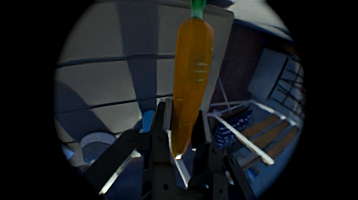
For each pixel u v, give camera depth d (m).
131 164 1.410
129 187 1.771
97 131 0.325
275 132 0.555
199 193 0.062
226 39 0.347
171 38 0.277
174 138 0.111
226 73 1.219
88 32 0.198
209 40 0.080
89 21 0.188
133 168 1.481
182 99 0.092
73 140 0.310
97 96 0.275
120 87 0.289
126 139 0.065
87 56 0.220
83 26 0.188
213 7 0.277
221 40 0.342
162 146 0.072
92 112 0.291
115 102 0.309
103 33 0.212
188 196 0.058
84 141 0.302
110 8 0.193
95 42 0.214
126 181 1.614
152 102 0.357
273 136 0.533
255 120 1.729
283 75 1.239
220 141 0.802
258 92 1.423
